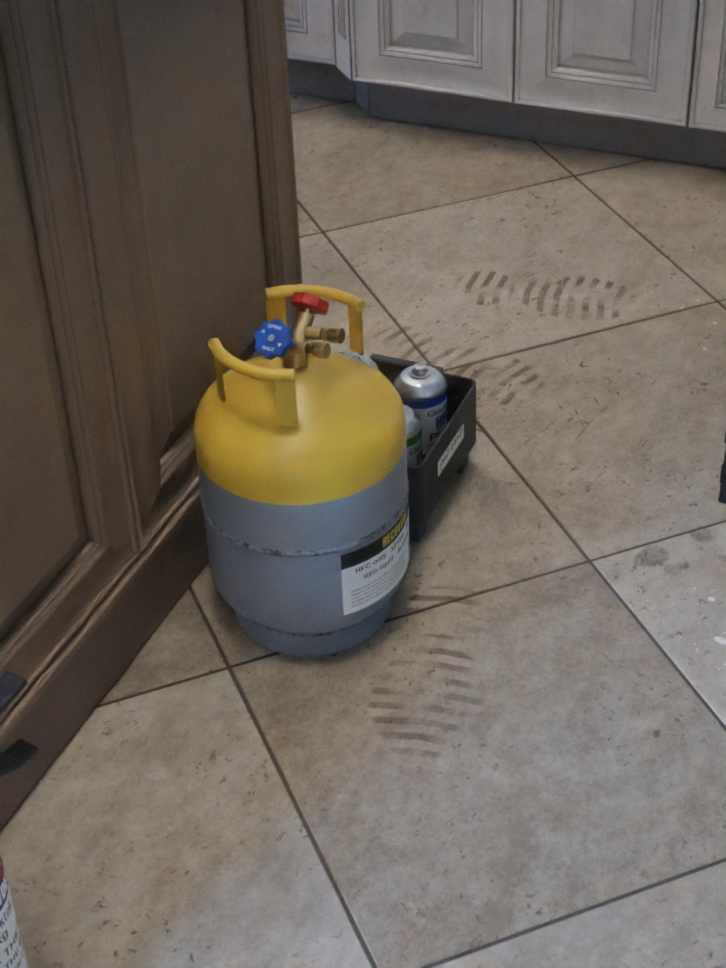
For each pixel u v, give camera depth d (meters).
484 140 2.906
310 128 2.973
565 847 1.621
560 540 2.004
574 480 2.100
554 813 1.656
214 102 1.773
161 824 1.664
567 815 1.653
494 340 2.375
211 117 1.774
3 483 1.544
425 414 2.024
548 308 2.441
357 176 2.812
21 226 1.481
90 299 1.623
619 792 1.675
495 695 1.794
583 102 2.734
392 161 2.853
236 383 1.740
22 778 1.680
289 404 1.655
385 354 2.356
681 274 2.506
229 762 1.729
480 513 2.052
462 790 1.685
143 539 1.830
